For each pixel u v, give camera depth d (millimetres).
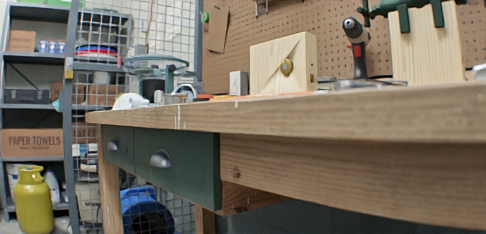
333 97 277
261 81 813
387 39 847
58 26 2570
